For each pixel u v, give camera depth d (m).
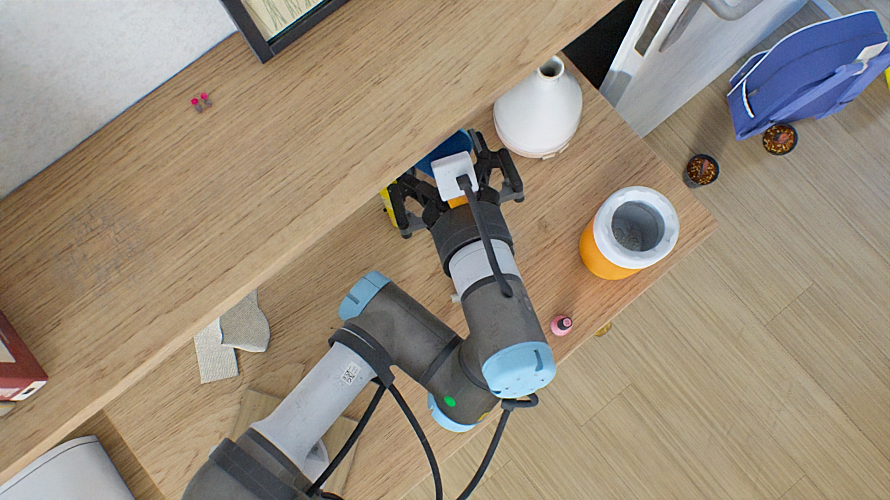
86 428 1.092
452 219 0.653
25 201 0.603
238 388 1.004
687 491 1.793
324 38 0.631
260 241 0.595
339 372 0.627
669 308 1.883
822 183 1.947
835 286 1.892
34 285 0.589
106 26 0.525
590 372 1.851
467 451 1.814
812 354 1.858
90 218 0.600
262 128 0.615
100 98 0.586
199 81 0.623
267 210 0.600
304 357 1.012
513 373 0.565
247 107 0.618
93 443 1.067
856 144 1.968
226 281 0.589
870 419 1.825
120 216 0.600
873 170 1.953
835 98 1.807
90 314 0.584
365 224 1.049
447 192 0.625
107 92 0.585
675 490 1.794
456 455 1.813
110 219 0.600
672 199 1.054
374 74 0.624
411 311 0.659
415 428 0.673
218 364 1.007
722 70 1.950
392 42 0.630
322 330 1.019
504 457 1.811
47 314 0.584
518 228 1.047
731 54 1.777
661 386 1.843
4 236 0.597
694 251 1.912
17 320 0.583
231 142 0.612
